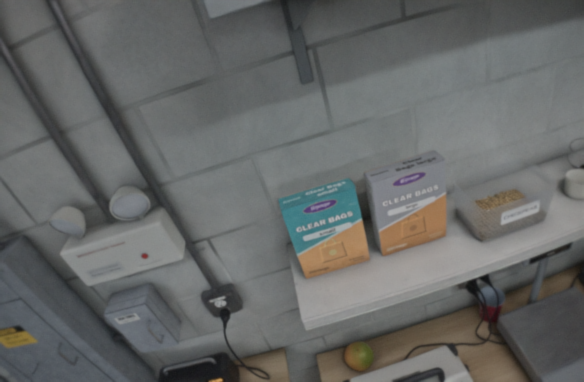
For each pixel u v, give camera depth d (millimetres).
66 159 743
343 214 741
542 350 950
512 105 820
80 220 765
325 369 1225
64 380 1017
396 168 720
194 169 801
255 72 700
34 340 892
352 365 1150
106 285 964
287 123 770
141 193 754
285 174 842
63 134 712
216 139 768
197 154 782
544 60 763
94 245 778
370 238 889
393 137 826
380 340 1258
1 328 853
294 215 724
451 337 1184
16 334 872
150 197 826
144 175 770
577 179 810
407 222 777
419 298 1192
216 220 890
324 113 769
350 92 750
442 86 770
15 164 730
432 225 795
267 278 1032
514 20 703
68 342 914
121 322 933
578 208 761
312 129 786
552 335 975
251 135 774
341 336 1252
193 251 911
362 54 709
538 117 849
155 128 735
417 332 1241
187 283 999
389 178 704
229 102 727
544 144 900
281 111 753
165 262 834
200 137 761
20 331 866
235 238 931
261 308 1104
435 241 820
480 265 727
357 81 739
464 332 1184
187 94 706
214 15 318
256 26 653
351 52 704
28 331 869
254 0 315
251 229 921
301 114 763
